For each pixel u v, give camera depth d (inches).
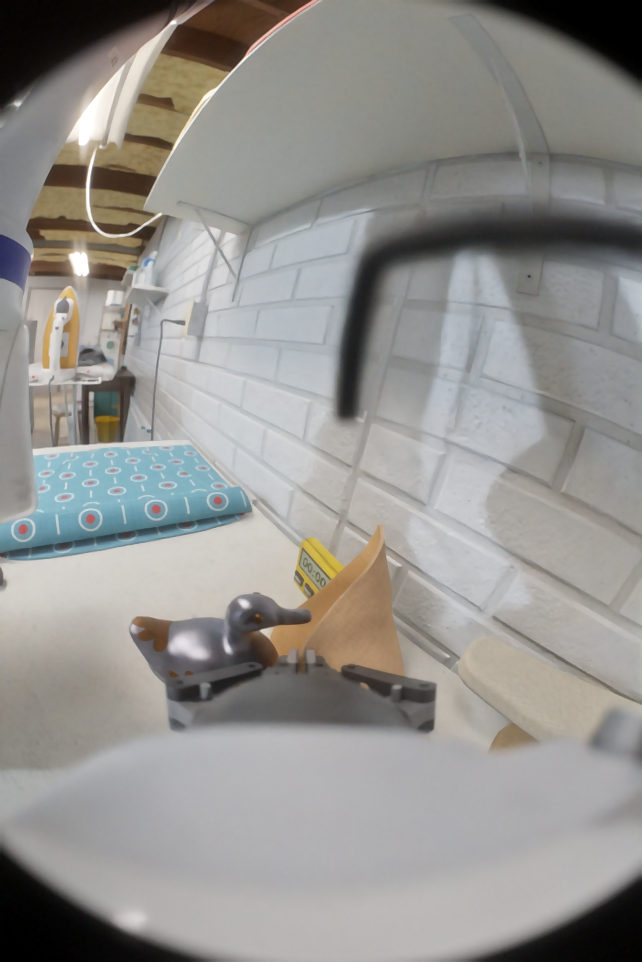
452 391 10.93
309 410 17.31
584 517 7.90
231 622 6.86
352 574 11.82
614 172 3.35
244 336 22.11
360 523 15.14
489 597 10.57
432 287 10.72
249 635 7.39
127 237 79.12
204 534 16.25
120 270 127.69
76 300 21.00
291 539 19.71
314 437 17.00
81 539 11.61
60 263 95.04
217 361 26.26
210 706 2.26
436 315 10.84
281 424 19.25
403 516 13.23
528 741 6.71
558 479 8.53
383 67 3.01
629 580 6.57
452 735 7.70
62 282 115.88
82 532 11.40
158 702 6.70
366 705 2.20
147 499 14.69
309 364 16.71
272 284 18.86
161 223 64.77
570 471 8.09
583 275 6.33
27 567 8.64
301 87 4.50
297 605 13.08
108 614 8.98
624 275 5.27
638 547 6.38
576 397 7.59
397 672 8.40
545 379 8.28
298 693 2.22
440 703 9.12
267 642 8.20
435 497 12.19
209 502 17.11
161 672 6.33
